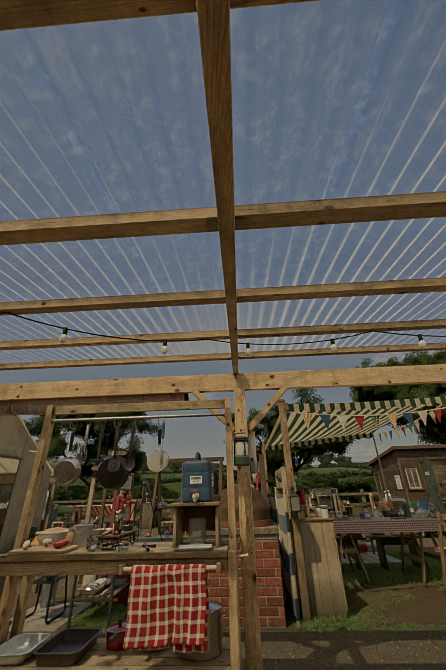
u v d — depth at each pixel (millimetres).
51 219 1072
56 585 3700
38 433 23590
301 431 5756
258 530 3209
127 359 2730
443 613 3094
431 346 2615
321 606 3057
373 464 11635
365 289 1564
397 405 4297
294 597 2965
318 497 9331
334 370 2609
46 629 2966
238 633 1514
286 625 2915
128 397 2664
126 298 1624
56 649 1732
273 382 2592
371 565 5037
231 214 819
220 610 1720
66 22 553
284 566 3501
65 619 3201
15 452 6177
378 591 3830
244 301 1646
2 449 5843
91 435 27612
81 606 3577
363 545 6273
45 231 1073
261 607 2938
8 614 1799
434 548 3948
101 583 3386
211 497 1948
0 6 530
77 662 1592
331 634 2704
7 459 7033
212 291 1609
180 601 1531
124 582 3556
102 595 3117
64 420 2302
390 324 2113
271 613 2913
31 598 3936
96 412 2315
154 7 538
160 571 1590
